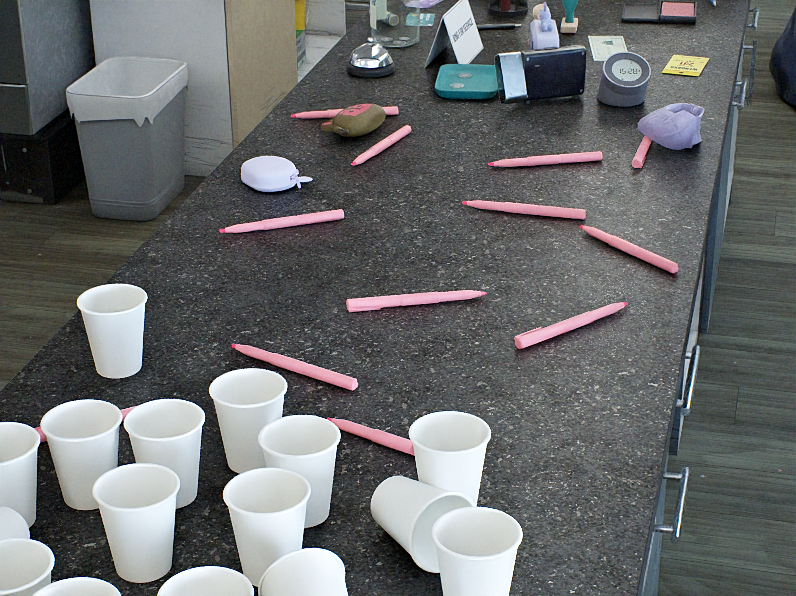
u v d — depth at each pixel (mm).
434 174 2376
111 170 4489
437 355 1856
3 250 4383
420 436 1549
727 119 2606
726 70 2814
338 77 2802
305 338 1899
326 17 5805
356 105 2547
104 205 4553
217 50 4672
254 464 1617
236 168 2408
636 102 2640
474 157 2438
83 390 1790
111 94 4698
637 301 1979
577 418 1721
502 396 1767
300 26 5702
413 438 1513
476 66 2802
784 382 3660
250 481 1465
